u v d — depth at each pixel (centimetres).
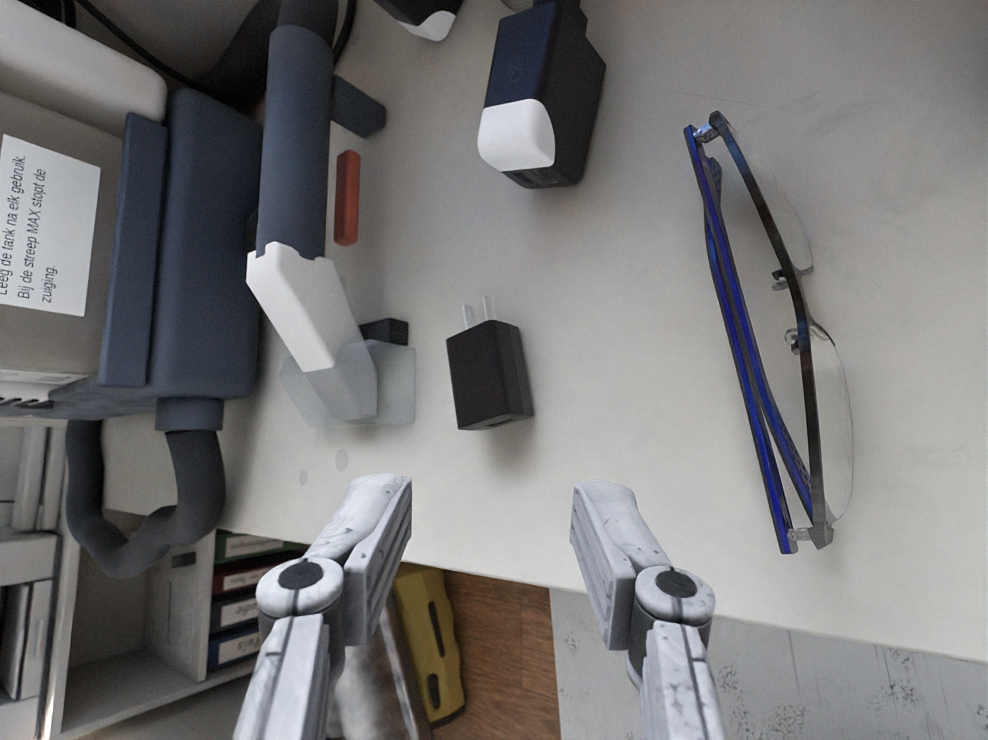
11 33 27.0
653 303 19.5
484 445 23.8
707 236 16.7
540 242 23.1
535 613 118.5
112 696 122.3
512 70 19.3
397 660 110.6
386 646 112.2
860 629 14.6
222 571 141.1
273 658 5.9
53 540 111.5
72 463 54.4
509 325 22.4
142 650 150.6
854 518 15.0
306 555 8.0
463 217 26.3
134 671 136.1
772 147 17.5
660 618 7.1
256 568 144.9
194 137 33.8
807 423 13.1
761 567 16.3
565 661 36.5
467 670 128.6
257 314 36.5
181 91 33.9
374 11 33.5
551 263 22.6
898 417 14.6
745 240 17.7
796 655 28.1
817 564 15.4
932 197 14.7
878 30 16.0
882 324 15.1
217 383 33.6
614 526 9.2
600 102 22.0
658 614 7.2
